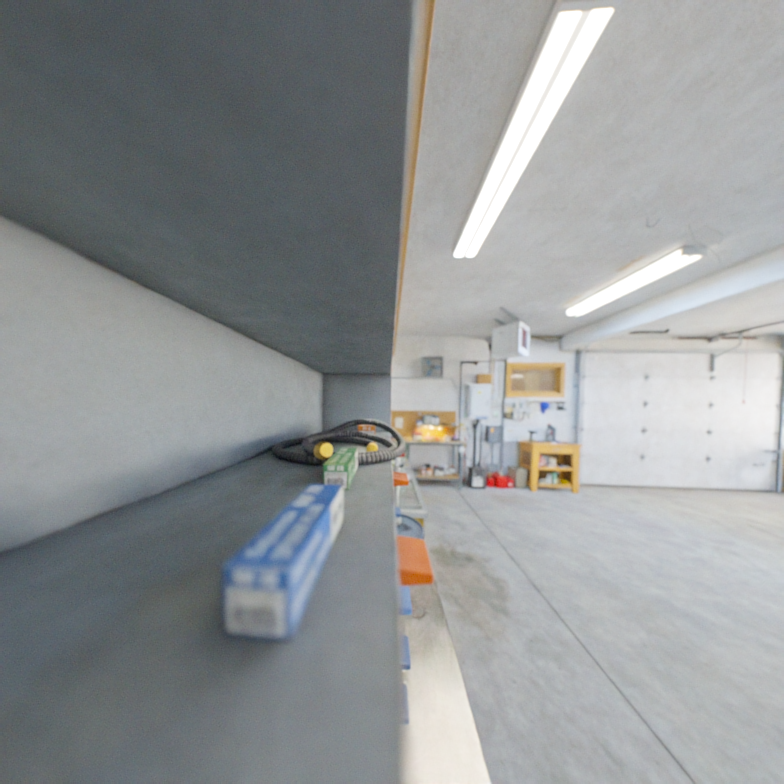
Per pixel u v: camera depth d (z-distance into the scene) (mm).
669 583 1856
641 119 1064
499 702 1089
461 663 1252
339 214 125
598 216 1603
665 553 2245
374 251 154
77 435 163
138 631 87
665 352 4069
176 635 86
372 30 63
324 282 194
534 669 1229
